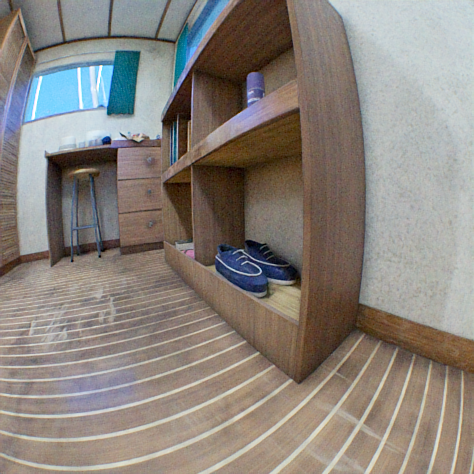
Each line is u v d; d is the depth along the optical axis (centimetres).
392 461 13.9
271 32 48.5
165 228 126.4
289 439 23.8
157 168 154.2
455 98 17.0
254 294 53.9
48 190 104.2
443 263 27.0
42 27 55.8
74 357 35.4
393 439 17.2
